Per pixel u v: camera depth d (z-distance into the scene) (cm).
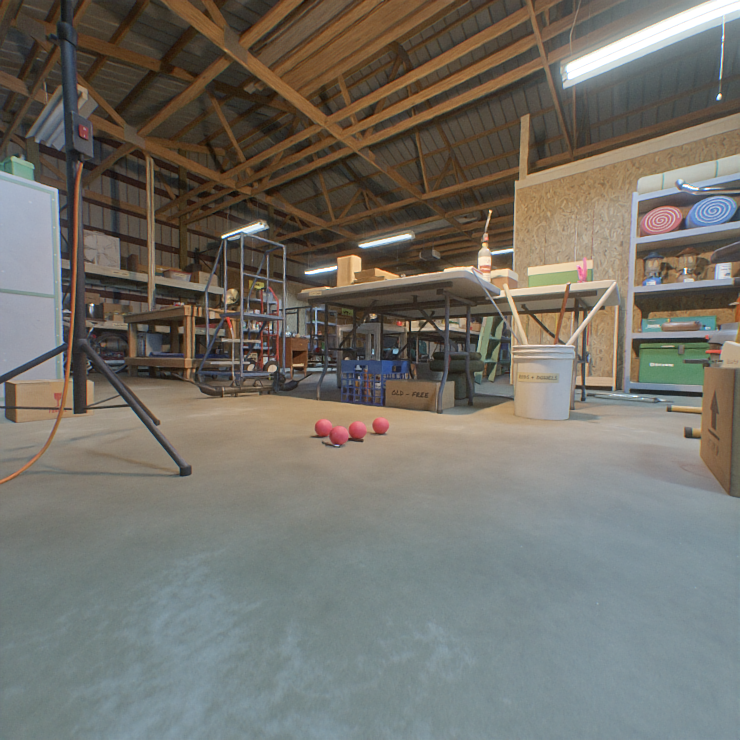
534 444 122.5
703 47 512.4
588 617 40.3
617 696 31.2
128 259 619.2
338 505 69.9
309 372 700.4
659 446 122.1
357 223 1065.2
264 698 30.3
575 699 30.8
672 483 85.1
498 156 740.1
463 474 89.7
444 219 765.1
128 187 704.3
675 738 28.0
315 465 95.8
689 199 323.3
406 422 162.6
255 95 630.0
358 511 67.2
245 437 127.9
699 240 321.3
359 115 717.2
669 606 42.6
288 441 122.8
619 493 77.9
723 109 410.4
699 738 28.0
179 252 779.7
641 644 36.8
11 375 95.0
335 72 373.6
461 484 82.4
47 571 47.9
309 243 1087.1
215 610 40.5
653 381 317.6
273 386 275.1
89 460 97.7
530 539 57.3
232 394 255.1
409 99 400.4
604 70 280.0
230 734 27.6
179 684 31.6
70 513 65.1
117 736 27.6
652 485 83.4
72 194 100.2
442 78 615.2
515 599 43.0
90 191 650.8
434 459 102.9
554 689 31.6
